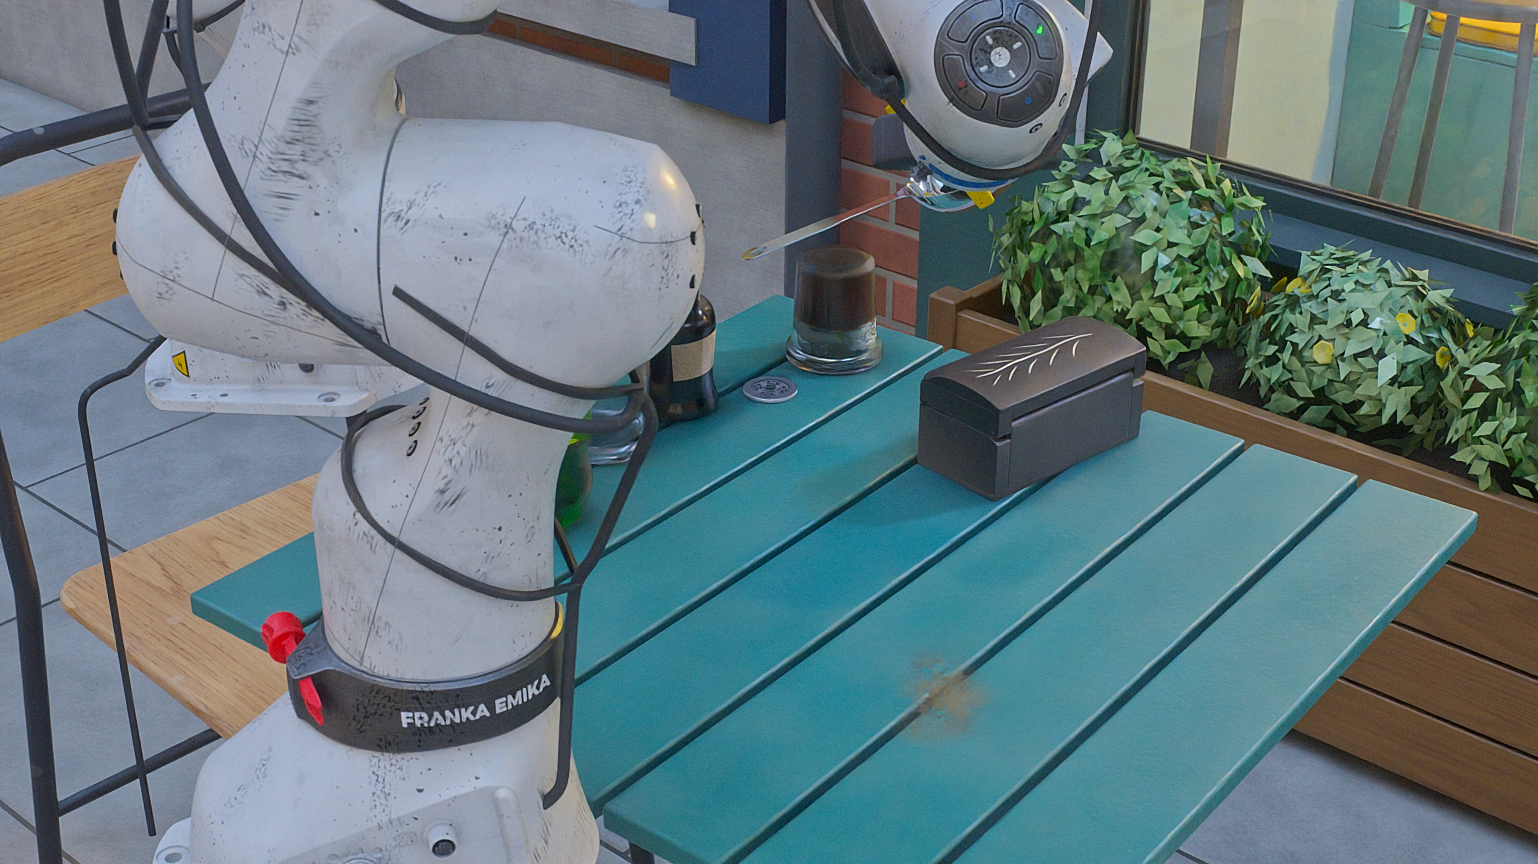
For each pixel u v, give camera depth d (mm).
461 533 913
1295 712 1177
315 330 872
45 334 3354
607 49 3247
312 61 817
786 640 1235
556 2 3215
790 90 2866
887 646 1229
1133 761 1128
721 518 1366
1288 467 1432
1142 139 2698
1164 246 2306
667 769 1120
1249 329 2338
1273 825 2229
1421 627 2174
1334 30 3512
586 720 1161
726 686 1191
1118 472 1425
